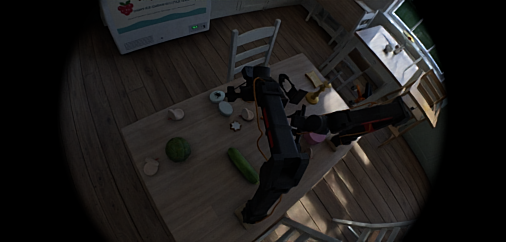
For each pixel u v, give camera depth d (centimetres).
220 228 64.2
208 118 82.3
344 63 245.6
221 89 91.0
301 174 39.0
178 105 81.1
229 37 213.8
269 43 120.7
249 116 87.7
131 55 168.6
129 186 120.9
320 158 89.0
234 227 65.7
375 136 209.2
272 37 115.7
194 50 191.0
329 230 145.3
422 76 161.8
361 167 183.4
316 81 110.5
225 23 223.4
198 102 84.5
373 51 153.5
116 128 135.5
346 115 60.8
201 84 174.9
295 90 90.5
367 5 209.3
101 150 125.1
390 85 154.2
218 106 83.9
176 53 183.1
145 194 122.0
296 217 143.7
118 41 144.4
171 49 183.6
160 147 71.1
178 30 176.9
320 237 67.8
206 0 164.9
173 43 187.8
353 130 78.3
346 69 250.2
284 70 109.1
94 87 143.6
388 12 205.8
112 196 114.4
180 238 59.1
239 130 83.8
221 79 183.8
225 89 91.7
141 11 135.2
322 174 85.4
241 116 87.4
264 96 47.7
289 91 94.2
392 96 241.6
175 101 159.9
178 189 66.3
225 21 225.1
